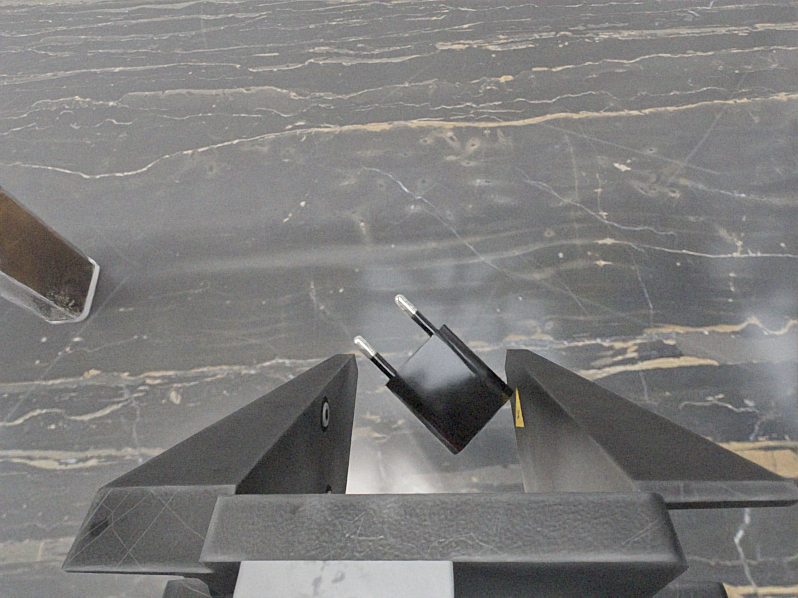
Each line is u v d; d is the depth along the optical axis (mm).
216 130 351
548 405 99
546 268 285
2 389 264
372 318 274
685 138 328
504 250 292
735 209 299
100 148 347
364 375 259
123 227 312
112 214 318
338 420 125
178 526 57
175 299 286
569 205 306
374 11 410
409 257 293
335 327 273
